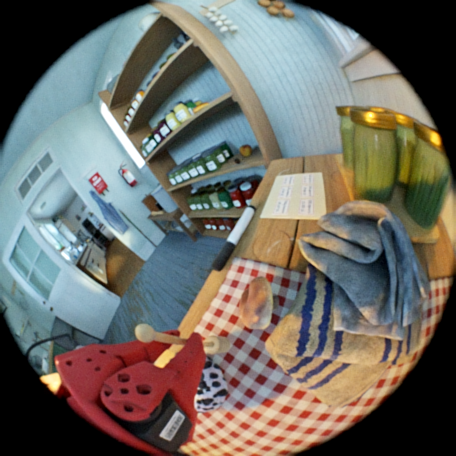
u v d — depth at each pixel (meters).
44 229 1.427
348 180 0.166
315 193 0.207
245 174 1.012
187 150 1.066
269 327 0.113
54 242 1.732
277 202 0.241
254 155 0.675
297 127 0.551
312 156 0.303
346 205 0.106
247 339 0.113
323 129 0.471
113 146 1.326
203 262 1.312
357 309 0.052
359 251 0.069
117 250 3.309
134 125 0.754
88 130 0.926
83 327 0.842
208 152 0.687
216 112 0.644
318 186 0.214
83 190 1.107
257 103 0.476
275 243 0.187
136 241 1.795
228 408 0.051
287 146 0.677
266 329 0.112
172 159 1.185
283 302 0.125
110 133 1.225
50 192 1.362
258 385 0.068
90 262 1.861
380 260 0.060
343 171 0.186
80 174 1.028
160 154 1.062
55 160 0.655
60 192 1.903
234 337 0.120
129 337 0.966
